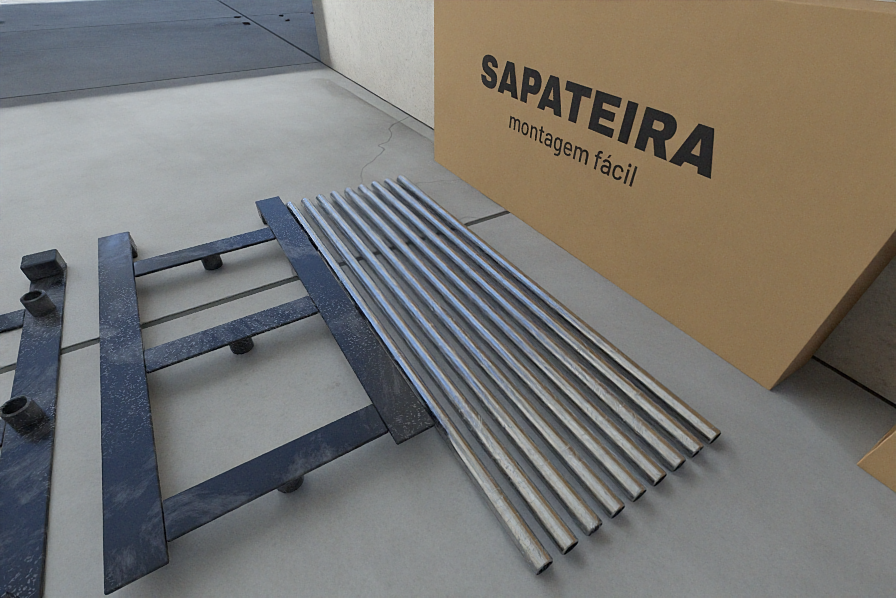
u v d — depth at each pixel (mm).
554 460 365
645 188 464
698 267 442
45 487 339
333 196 692
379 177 776
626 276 526
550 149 564
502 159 656
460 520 327
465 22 624
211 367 438
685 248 448
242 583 294
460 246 587
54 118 996
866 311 407
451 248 579
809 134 329
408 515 329
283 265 571
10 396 409
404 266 547
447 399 400
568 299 524
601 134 489
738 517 330
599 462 353
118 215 666
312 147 879
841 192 324
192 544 312
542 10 502
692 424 380
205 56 1488
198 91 1170
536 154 589
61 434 379
